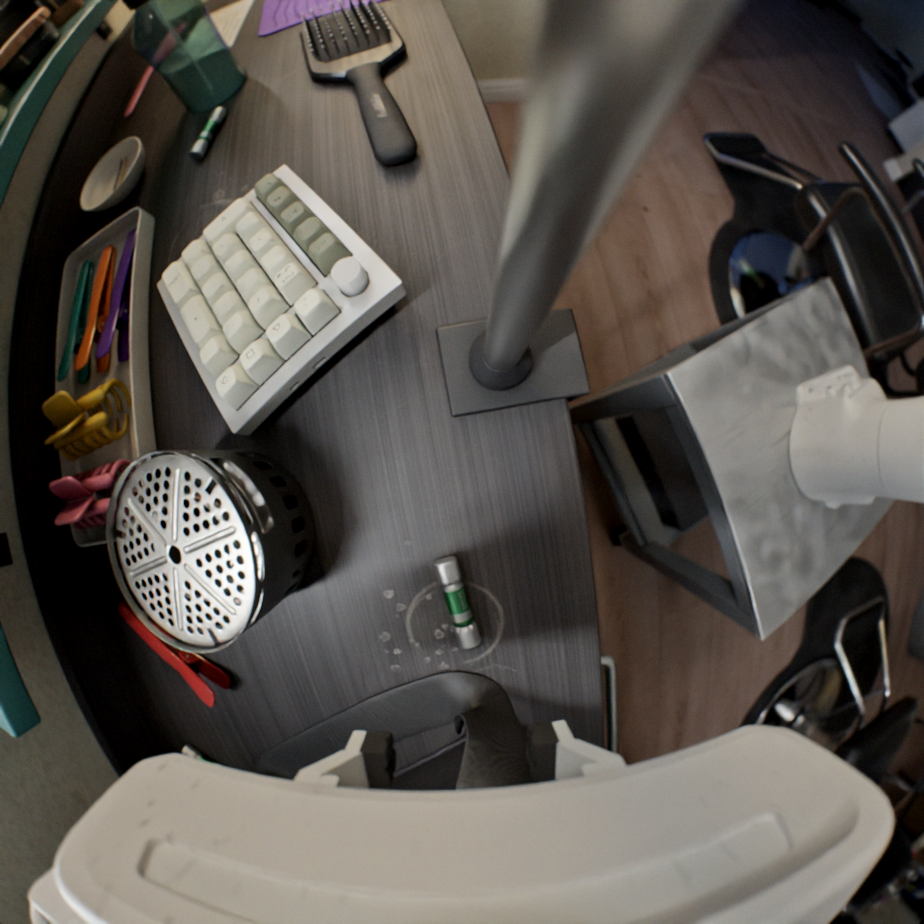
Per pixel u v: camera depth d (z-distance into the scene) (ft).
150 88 0.700
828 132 3.188
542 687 0.730
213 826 0.179
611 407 2.034
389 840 0.202
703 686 3.502
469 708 0.684
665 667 3.501
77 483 0.557
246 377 0.603
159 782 0.209
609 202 0.165
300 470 0.725
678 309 3.396
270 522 0.560
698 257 3.371
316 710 0.741
